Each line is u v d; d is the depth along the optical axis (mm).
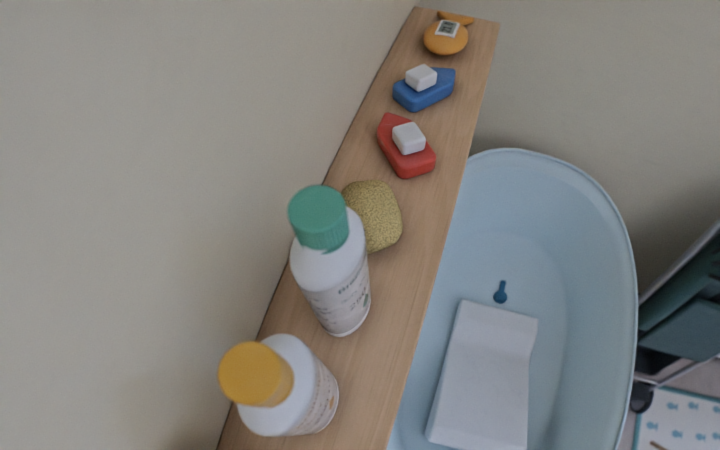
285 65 244
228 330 289
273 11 202
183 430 251
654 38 488
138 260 170
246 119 224
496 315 824
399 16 476
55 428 133
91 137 120
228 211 241
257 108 232
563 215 821
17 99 84
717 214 794
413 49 487
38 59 85
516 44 595
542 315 865
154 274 185
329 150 395
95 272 143
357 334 349
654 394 1494
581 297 813
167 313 205
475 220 886
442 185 405
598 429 615
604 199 742
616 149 744
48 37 85
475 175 769
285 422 195
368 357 342
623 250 706
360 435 319
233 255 265
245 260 286
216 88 184
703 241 697
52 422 131
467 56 485
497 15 552
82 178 122
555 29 543
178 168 178
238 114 214
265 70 223
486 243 923
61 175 112
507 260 910
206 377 270
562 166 767
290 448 314
